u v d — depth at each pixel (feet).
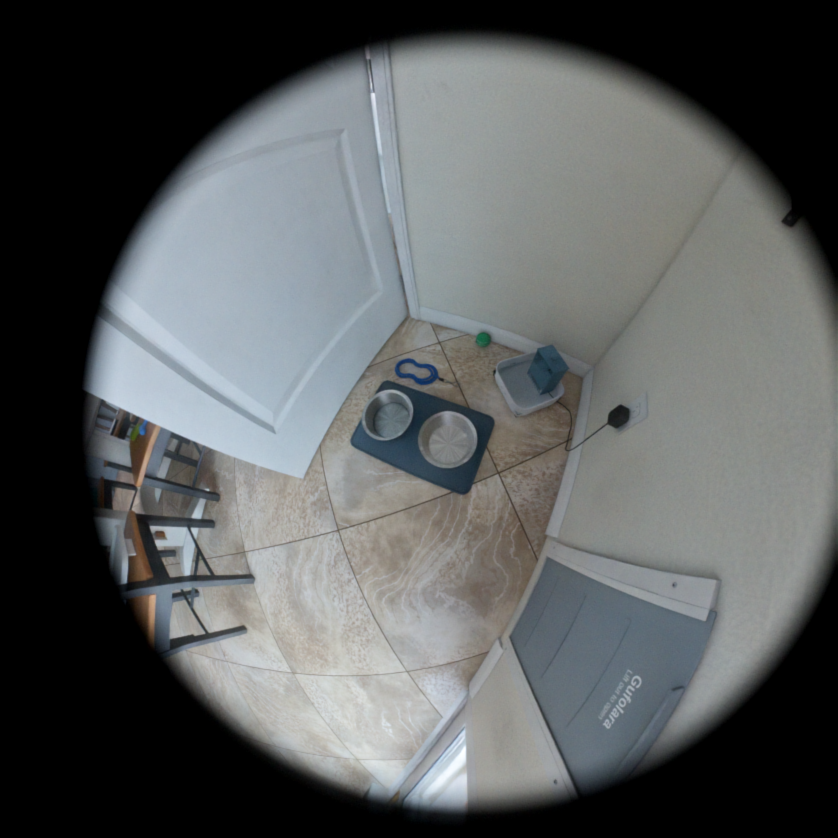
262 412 1.385
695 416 0.764
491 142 0.771
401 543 2.036
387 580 1.857
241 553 1.623
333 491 2.180
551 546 1.804
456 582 1.908
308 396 1.919
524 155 0.821
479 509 2.226
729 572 0.282
